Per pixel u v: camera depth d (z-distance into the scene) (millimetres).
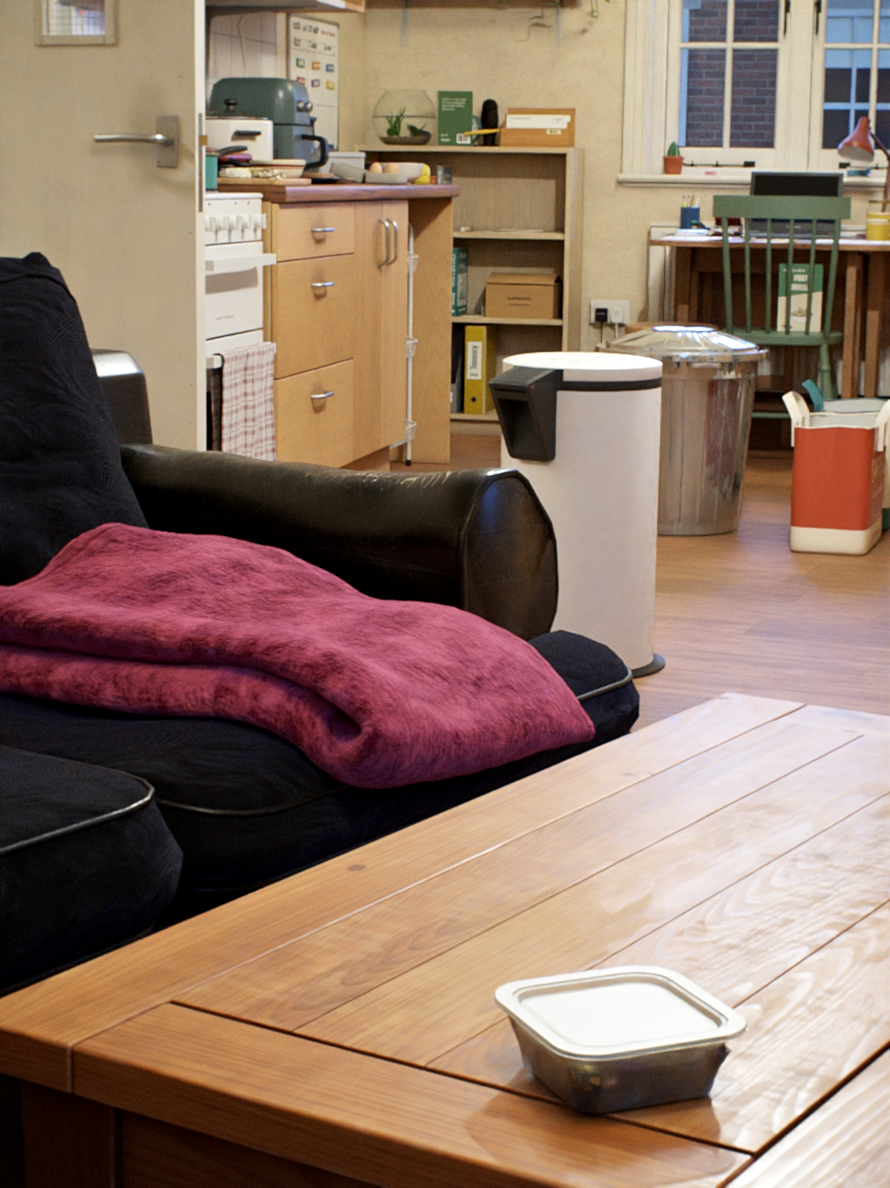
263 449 5401
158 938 1573
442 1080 1334
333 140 8036
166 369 4271
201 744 2166
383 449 6815
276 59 7352
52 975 1883
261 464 2904
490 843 1808
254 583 2475
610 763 2059
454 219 8426
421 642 2346
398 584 2726
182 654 2274
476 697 2286
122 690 2289
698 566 5574
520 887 1693
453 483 2710
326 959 1532
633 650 4315
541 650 2626
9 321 2732
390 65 8417
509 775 2437
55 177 4267
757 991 1484
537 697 2349
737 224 8015
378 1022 1420
